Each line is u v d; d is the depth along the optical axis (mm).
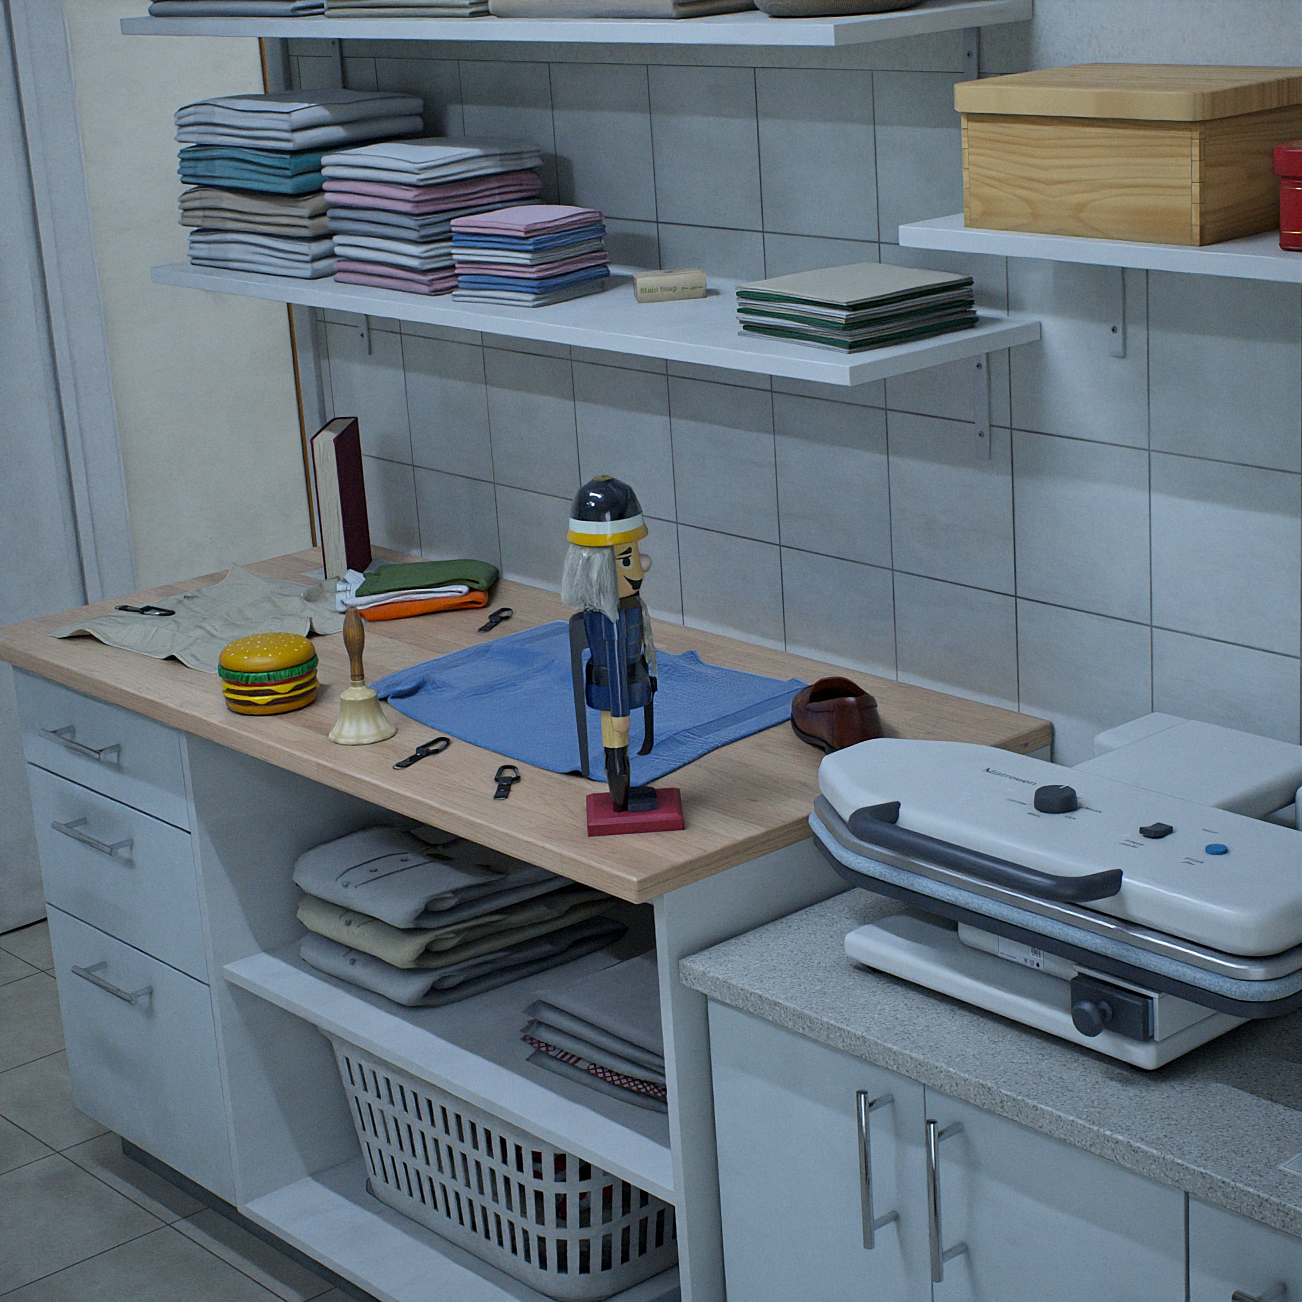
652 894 2736
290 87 3996
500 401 3786
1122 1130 2340
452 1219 3491
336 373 4092
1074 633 3050
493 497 3855
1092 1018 2405
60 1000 3961
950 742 2790
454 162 3403
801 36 2728
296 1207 3643
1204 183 2495
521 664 3432
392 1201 3608
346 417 3959
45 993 4701
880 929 2700
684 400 3478
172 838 3561
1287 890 2352
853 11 2792
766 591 3444
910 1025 2573
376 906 3353
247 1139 3646
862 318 2863
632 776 3002
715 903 2805
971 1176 2537
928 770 2712
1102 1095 2406
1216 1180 2253
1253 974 2318
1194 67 2689
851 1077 2638
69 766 3748
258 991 3505
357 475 3939
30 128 4756
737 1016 2756
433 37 3201
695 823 2857
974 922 2558
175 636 3626
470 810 2942
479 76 3645
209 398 5191
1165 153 2512
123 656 3617
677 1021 2799
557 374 3671
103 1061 3897
